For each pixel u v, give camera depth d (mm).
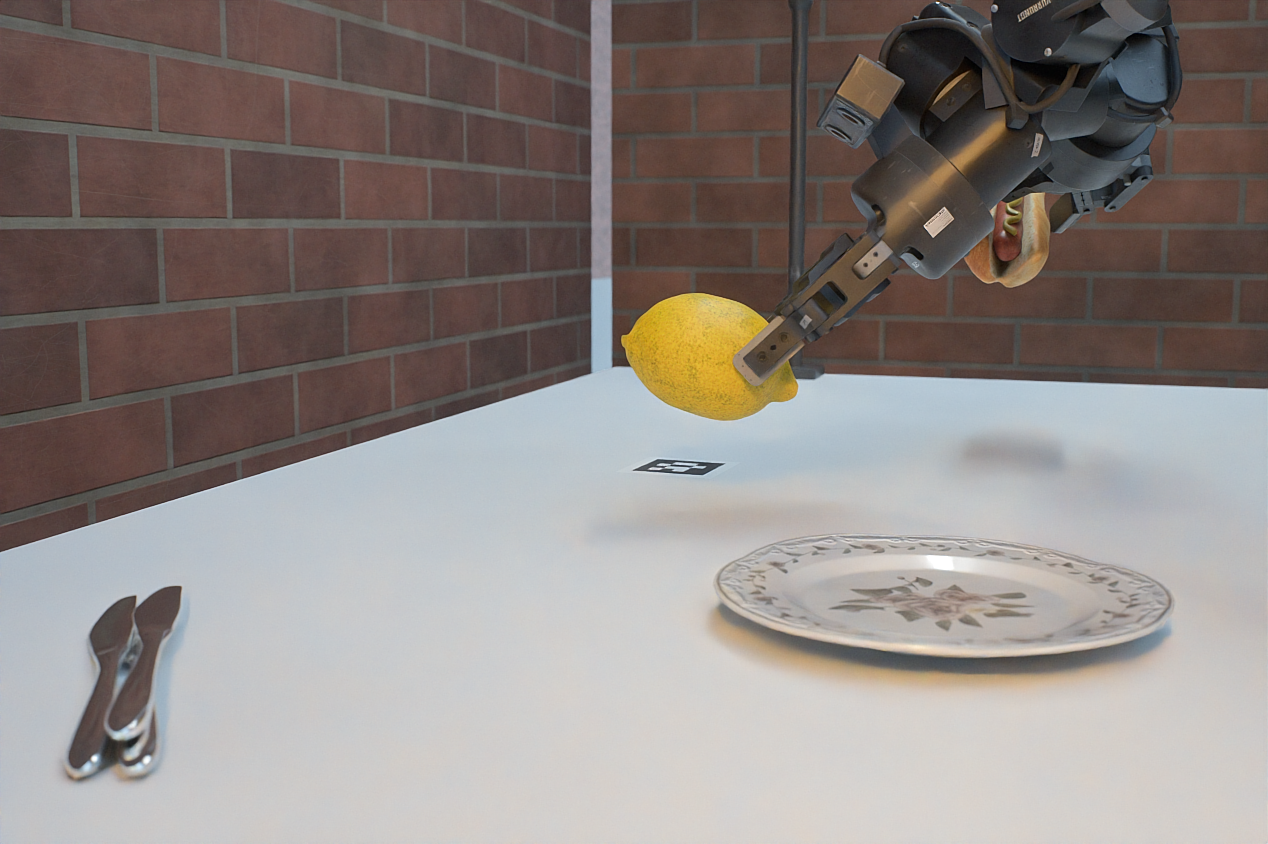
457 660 552
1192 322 2113
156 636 540
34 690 514
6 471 1048
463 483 933
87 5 1110
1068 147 918
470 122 1817
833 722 483
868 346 2272
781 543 679
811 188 2266
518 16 1954
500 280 1935
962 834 393
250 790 423
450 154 1764
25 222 1056
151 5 1186
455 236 1790
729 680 528
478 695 511
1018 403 1360
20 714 488
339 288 1514
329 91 1475
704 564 710
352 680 527
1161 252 2114
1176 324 2121
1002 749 458
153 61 1193
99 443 1149
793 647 570
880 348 2266
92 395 1138
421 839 390
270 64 1365
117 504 1174
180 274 1243
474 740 466
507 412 1289
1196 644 573
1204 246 2094
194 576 683
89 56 1115
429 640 578
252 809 409
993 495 893
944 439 1128
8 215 1038
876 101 739
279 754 453
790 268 1578
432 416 1749
